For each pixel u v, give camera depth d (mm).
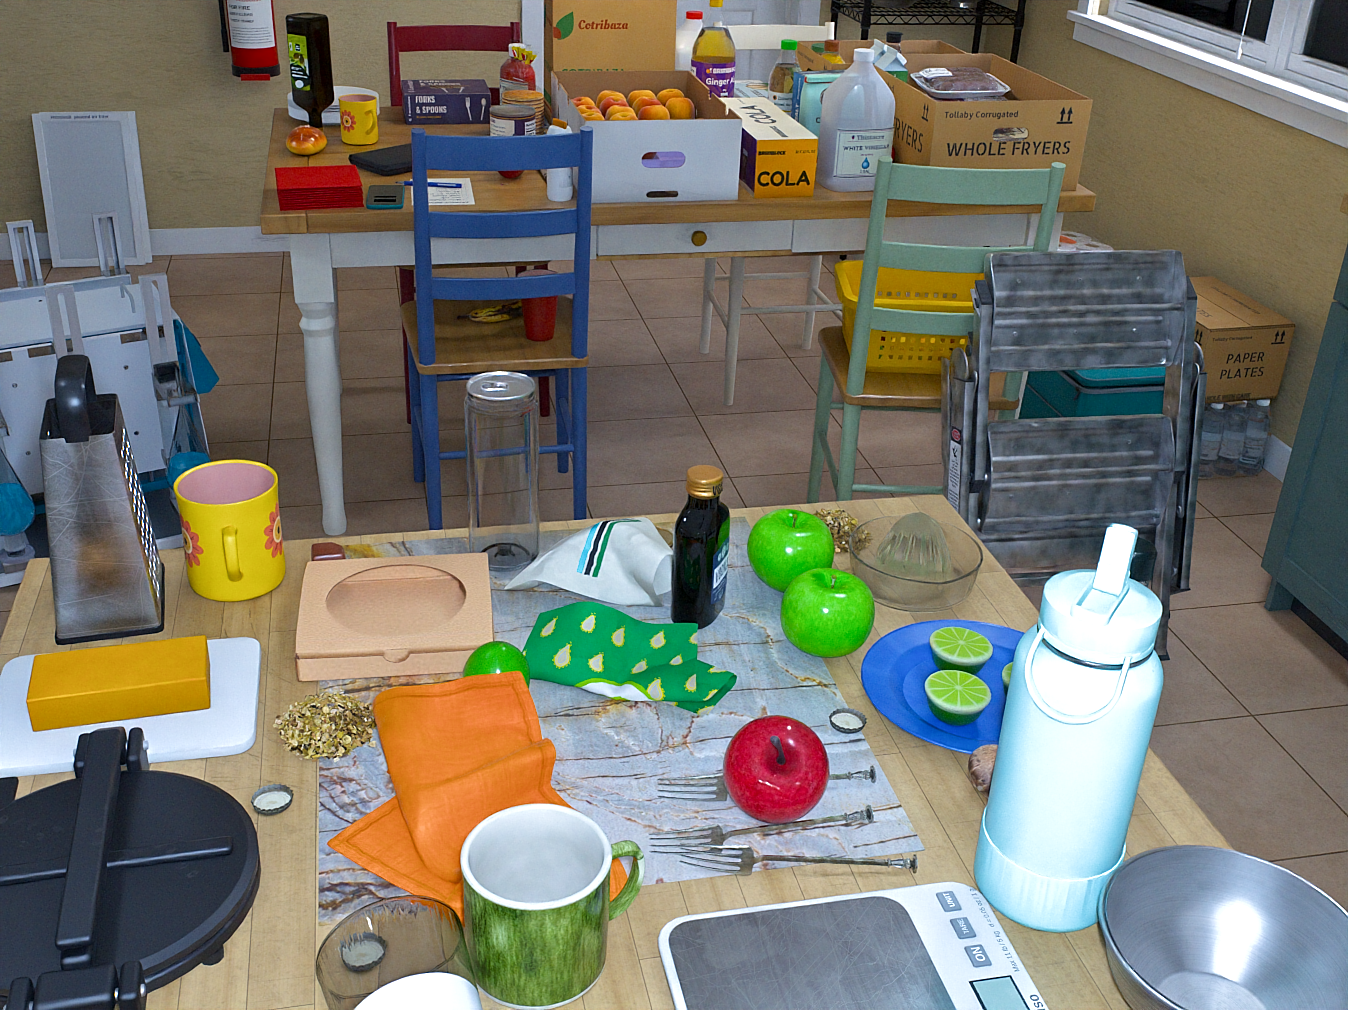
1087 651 835
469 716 1081
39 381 2929
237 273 4734
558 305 3266
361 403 3841
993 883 932
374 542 1349
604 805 1023
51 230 4672
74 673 1076
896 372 2977
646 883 954
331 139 3326
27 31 4471
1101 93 4380
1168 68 3987
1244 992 887
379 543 1345
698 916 901
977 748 1050
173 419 3114
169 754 1046
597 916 844
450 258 2954
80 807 913
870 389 2895
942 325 2767
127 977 816
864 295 2743
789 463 3610
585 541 1265
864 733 1112
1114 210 4352
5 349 3143
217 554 1218
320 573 1240
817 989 850
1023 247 2691
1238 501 3513
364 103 3239
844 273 3014
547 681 1156
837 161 3046
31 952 837
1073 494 2791
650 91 3293
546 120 3555
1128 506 2820
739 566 1332
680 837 976
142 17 4523
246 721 1080
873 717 1131
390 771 1025
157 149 4719
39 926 855
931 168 2583
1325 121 3360
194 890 887
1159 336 2760
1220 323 3449
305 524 3238
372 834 985
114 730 982
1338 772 2567
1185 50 3897
